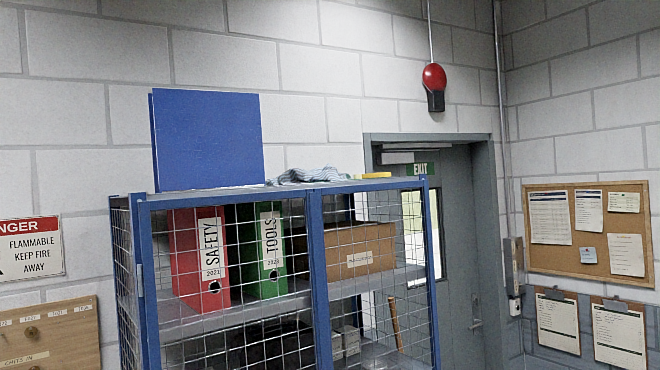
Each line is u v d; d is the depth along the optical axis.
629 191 1.937
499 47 2.411
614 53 1.965
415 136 2.022
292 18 1.689
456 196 2.344
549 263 2.272
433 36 2.120
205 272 1.058
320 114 1.746
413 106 2.031
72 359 1.239
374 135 1.887
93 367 1.267
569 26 2.123
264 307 1.097
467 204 2.391
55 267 1.233
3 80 1.185
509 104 2.421
